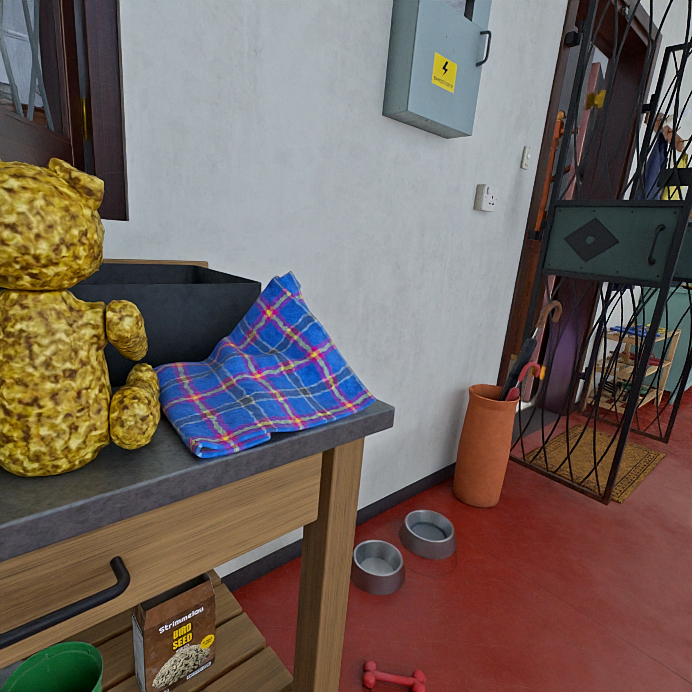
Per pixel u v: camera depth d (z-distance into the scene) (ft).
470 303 5.554
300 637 2.182
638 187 8.333
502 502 5.825
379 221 4.116
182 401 1.529
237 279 2.322
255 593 4.034
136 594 1.344
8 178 0.936
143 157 2.651
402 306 4.660
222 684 2.513
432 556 4.664
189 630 2.430
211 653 2.589
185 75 2.692
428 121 3.876
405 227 4.379
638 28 6.820
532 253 12.581
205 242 3.042
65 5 2.304
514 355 13.342
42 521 1.017
